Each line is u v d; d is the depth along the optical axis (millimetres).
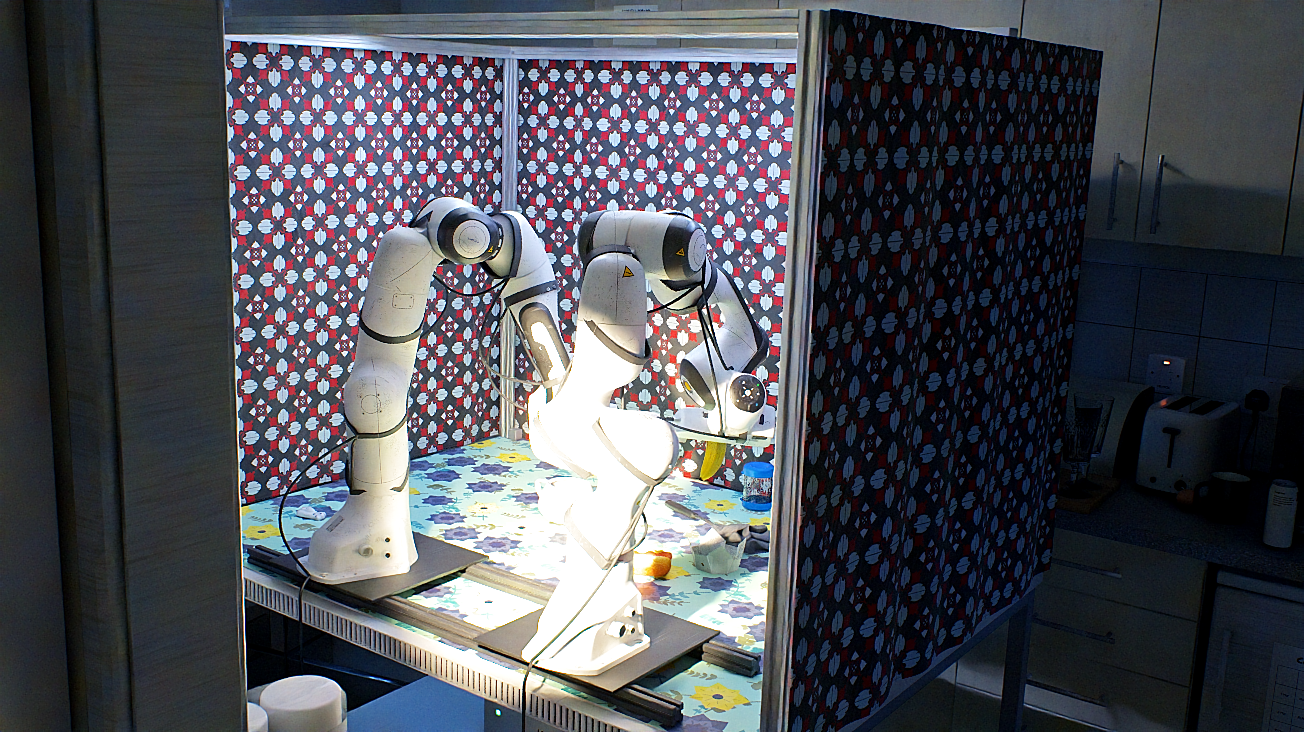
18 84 956
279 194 2767
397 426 2300
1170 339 3110
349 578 2302
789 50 2744
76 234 945
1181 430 2766
